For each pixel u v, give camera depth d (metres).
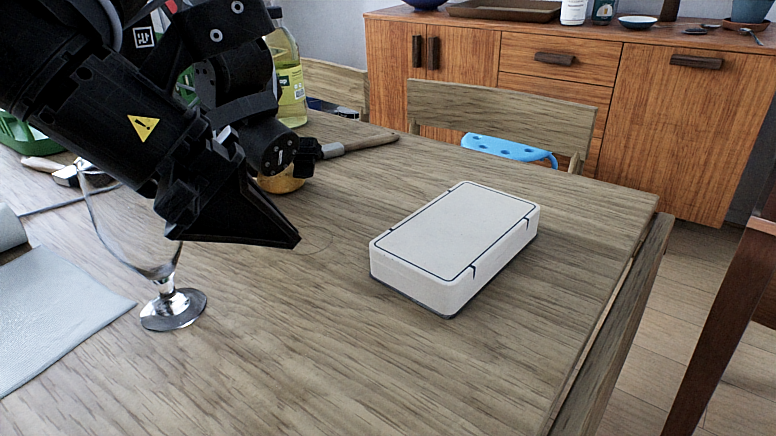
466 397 0.396
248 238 0.289
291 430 0.376
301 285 0.529
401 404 0.392
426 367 0.424
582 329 0.457
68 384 0.422
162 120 0.244
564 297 0.497
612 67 1.527
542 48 1.637
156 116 0.242
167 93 0.248
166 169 0.243
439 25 1.842
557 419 0.405
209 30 0.237
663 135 1.523
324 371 0.425
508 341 0.448
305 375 0.421
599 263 0.544
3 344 0.466
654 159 1.571
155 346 0.458
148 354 0.449
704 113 1.427
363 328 0.469
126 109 0.233
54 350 0.456
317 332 0.466
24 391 0.417
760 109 1.339
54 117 0.223
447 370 0.421
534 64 1.679
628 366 1.326
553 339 0.448
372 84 2.184
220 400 0.402
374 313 0.486
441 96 1.041
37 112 0.225
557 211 0.645
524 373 0.415
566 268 0.539
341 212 0.663
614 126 1.604
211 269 0.560
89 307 0.508
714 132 1.432
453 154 0.818
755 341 1.388
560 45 1.596
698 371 0.746
